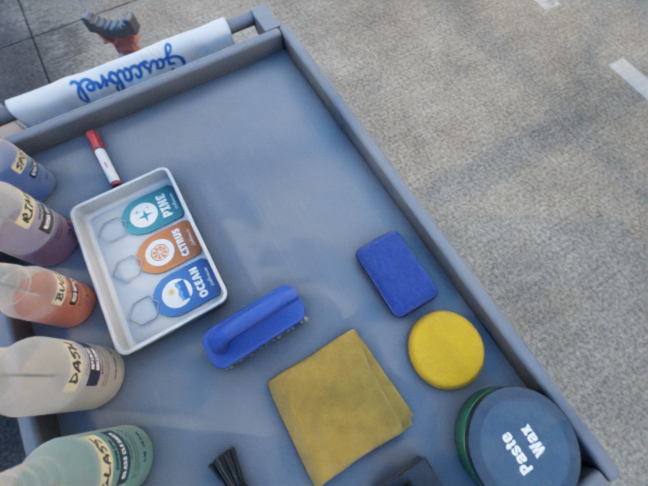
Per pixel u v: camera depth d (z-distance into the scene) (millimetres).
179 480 488
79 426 512
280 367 540
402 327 561
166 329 532
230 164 671
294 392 506
